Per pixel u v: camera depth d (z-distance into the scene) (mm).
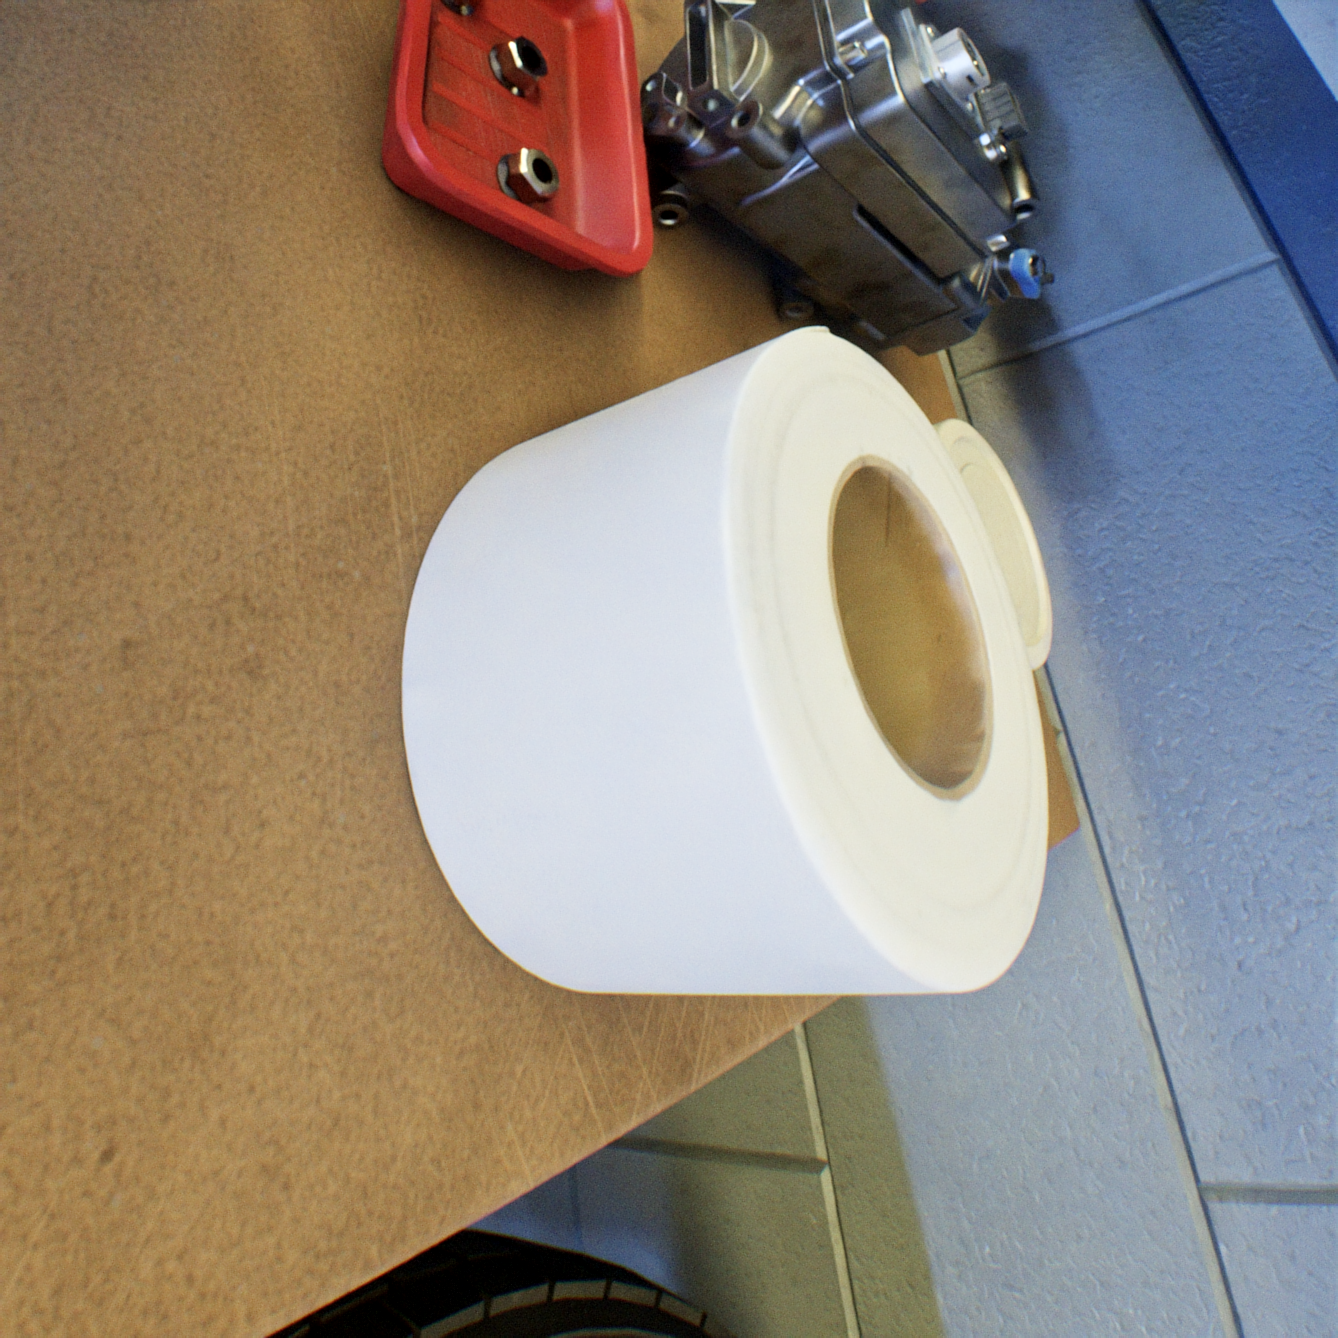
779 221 398
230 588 204
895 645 264
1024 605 370
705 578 183
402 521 249
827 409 240
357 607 227
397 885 200
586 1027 217
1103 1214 418
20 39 223
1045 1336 410
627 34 420
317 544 226
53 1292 124
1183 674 491
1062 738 520
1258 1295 370
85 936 152
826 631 193
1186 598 504
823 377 247
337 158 291
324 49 308
